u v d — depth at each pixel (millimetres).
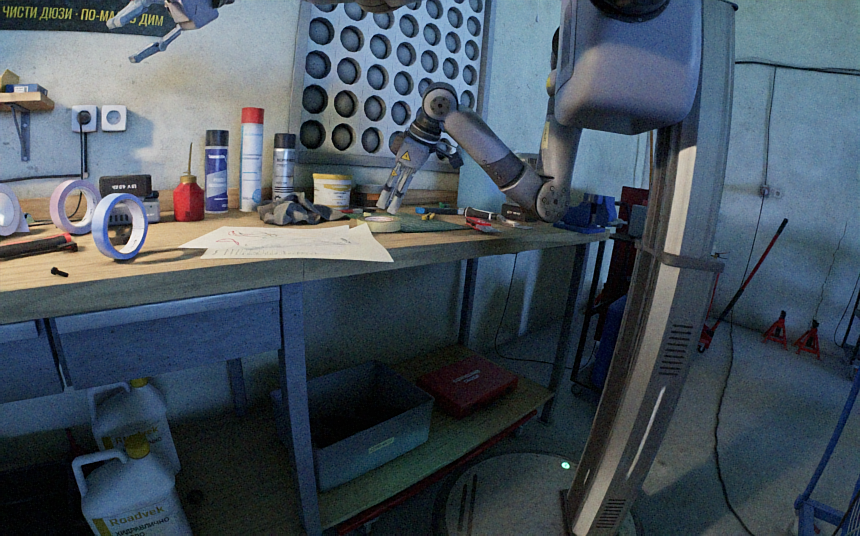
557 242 1057
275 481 891
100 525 469
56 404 783
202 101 925
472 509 780
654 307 553
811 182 2241
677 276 518
